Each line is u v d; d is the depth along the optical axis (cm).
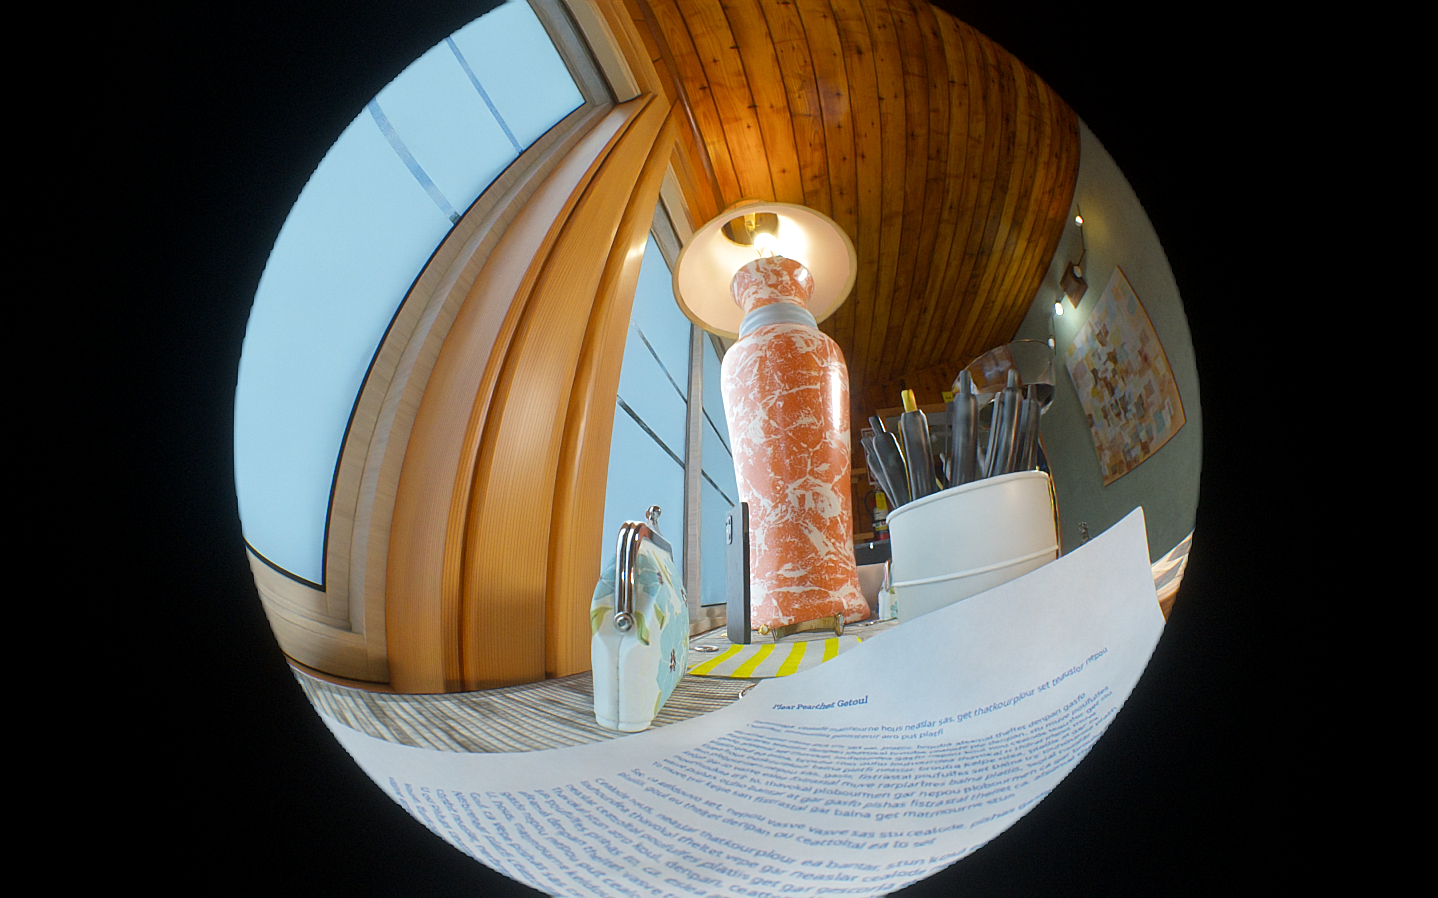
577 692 15.0
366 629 12.8
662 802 5.6
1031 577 7.7
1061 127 50.8
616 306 35.9
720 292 104.6
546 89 36.9
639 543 15.4
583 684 16.7
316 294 12.1
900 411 266.3
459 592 15.4
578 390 29.2
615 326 35.7
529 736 8.3
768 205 68.9
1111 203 58.0
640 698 11.3
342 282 14.9
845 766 7.0
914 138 96.5
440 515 16.2
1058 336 175.7
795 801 5.5
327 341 14.5
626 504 66.6
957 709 7.5
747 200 93.3
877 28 47.2
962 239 149.6
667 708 14.2
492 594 16.7
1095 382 136.5
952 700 7.8
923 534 11.2
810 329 66.5
